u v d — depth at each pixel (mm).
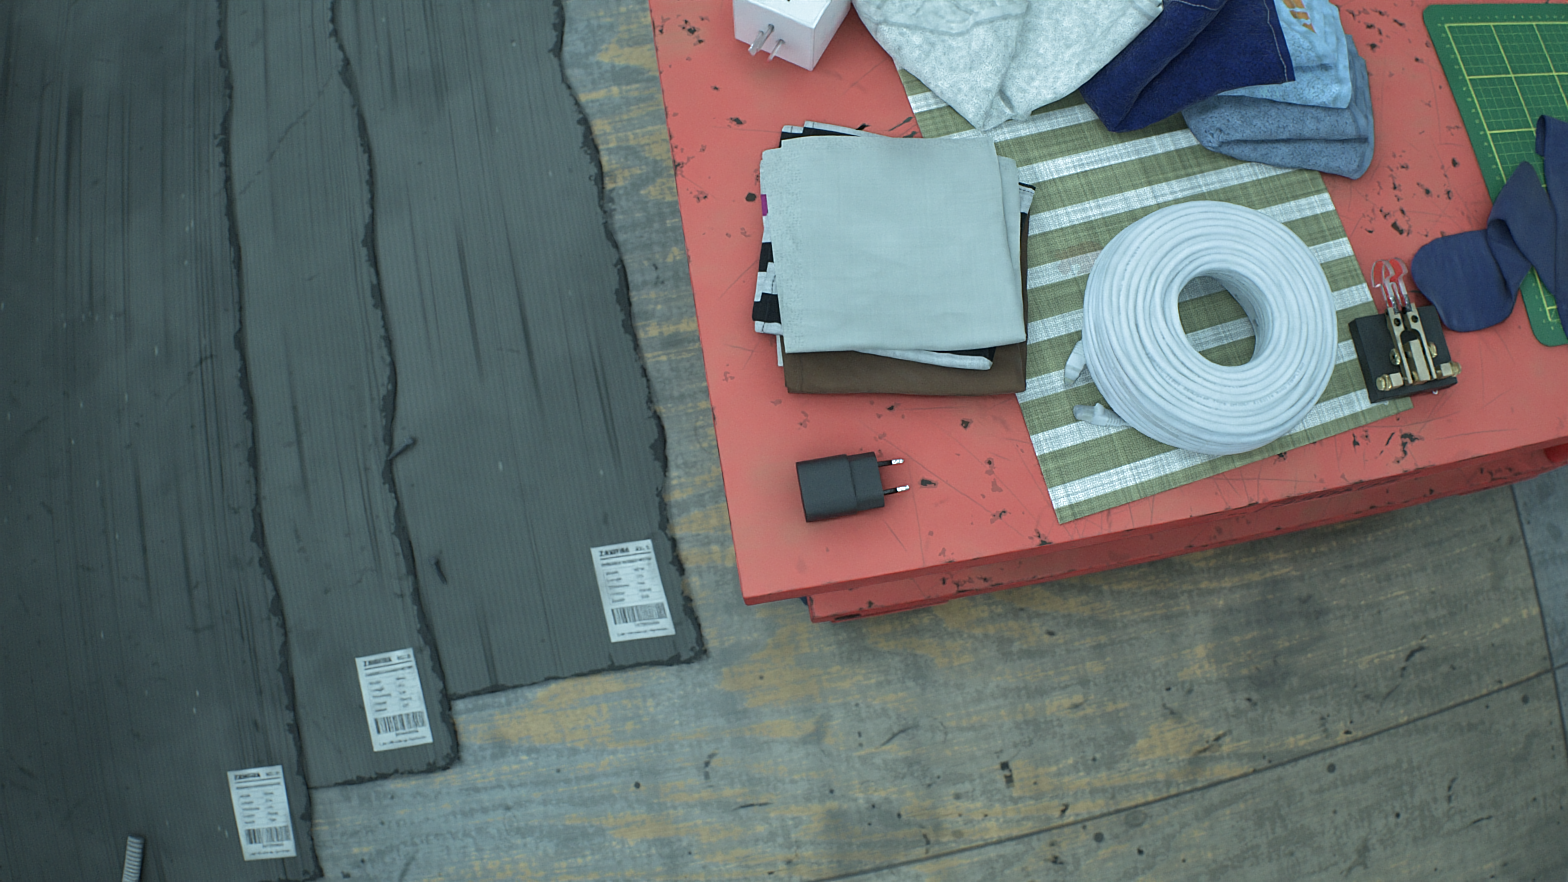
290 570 1410
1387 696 1381
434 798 1357
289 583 1406
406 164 1533
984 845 1347
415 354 1474
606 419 1456
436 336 1479
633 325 1485
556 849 1345
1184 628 1403
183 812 1339
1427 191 853
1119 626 1404
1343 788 1356
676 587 1412
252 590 1400
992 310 800
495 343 1477
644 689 1388
